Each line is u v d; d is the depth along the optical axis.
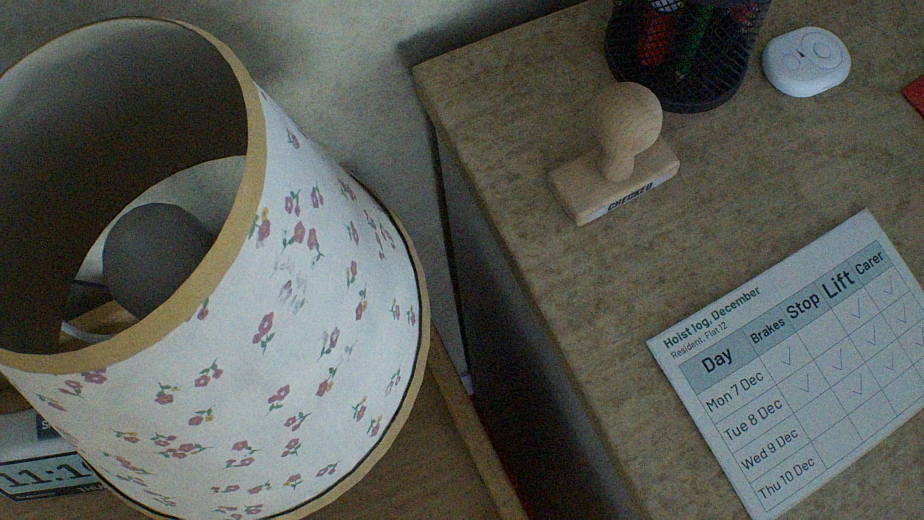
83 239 0.359
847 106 0.415
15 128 0.256
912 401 0.344
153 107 0.311
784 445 0.341
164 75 0.284
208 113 0.328
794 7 0.444
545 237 0.390
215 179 0.482
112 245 0.260
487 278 0.556
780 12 0.443
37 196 0.297
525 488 1.045
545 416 0.571
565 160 0.407
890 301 0.365
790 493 0.332
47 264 0.328
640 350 0.365
